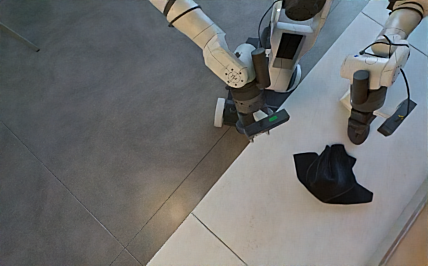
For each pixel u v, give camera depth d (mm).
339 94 823
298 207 748
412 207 718
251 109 590
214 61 505
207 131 1567
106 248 1429
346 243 724
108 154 1546
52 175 1524
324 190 715
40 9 1780
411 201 739
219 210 750
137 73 1660
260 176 770
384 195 751
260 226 738
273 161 779
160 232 1443
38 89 1648
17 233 1455
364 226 733
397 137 789
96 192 1498
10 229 1461
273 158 781
